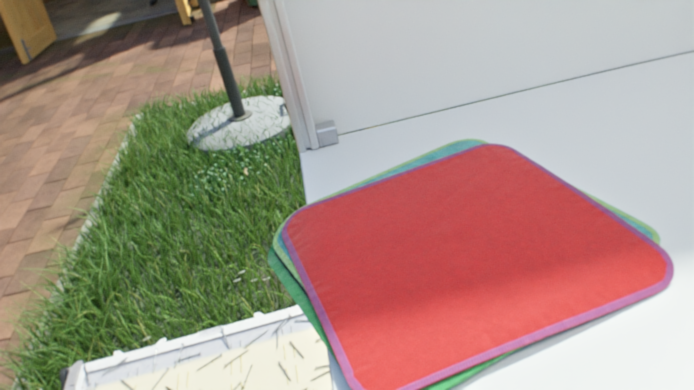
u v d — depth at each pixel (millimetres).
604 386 293
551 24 557
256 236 1728
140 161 2231
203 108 2557
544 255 367
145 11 4864
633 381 292
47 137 2864
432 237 404
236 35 3759
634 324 321
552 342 322
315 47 538
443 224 414
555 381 301
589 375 300
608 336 318
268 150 2155
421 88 572
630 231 371
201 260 1624
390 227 423
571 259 360
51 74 3821
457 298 350
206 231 1877
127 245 1776
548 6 548
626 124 496
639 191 417
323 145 567
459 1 535
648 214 395
